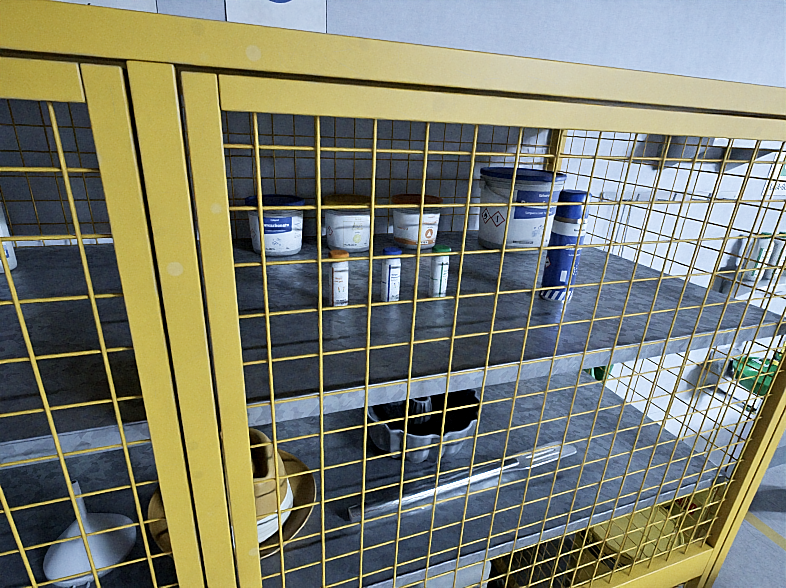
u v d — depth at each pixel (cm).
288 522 74.6
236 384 41.7
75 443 42.6
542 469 89.5
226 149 104.2
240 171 106.9
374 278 87.2
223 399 41.8
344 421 100.5
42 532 70.8
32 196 93.0
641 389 194.4
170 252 35.4
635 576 86.1
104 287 75.8
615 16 125.5
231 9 94.5
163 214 34.2
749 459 84.8
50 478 81.0
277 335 62.6
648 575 86.8
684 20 133.7
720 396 218.8
